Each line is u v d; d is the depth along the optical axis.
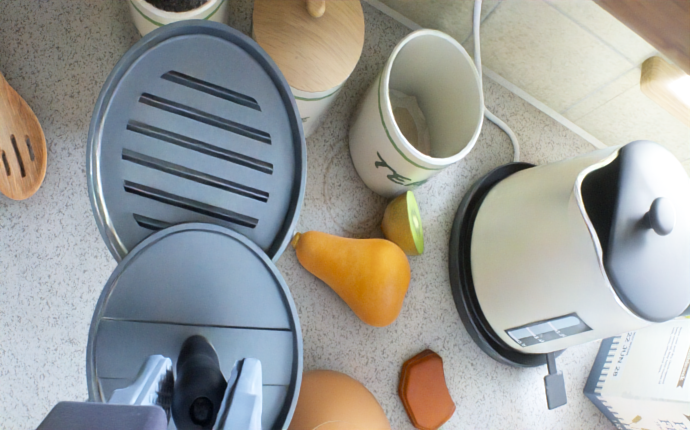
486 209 0.586
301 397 0.477
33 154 0.522
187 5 0.567
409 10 0.629
